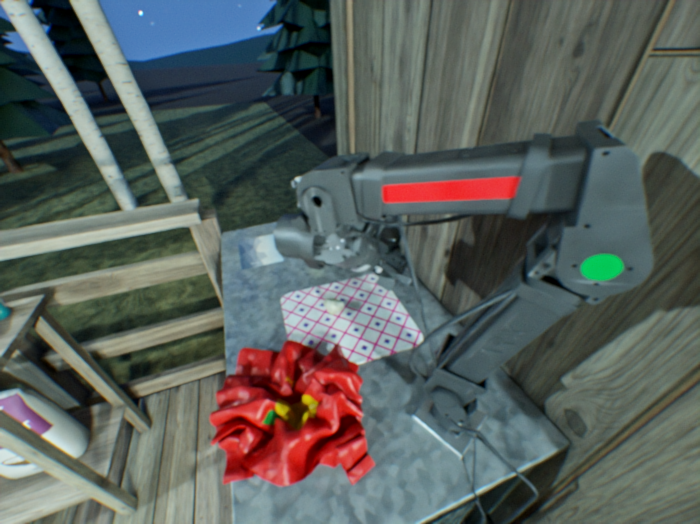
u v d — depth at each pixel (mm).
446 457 449
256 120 7774
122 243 2765
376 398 529
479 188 241
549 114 374
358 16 775
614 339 365
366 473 436
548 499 541
